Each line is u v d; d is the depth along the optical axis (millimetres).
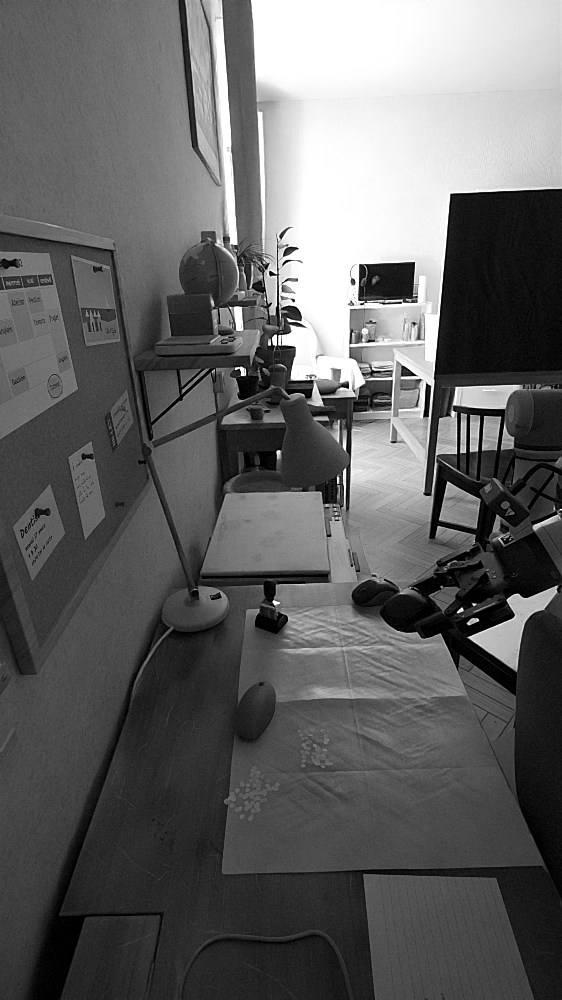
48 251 539
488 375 2846
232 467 2005
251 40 2213
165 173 1194
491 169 4285
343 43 3113
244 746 660
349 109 4105
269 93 3908
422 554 2517
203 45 1857
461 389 4701
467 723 681
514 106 4104
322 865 524
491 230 2536
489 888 499
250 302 1736
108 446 702
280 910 489
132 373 814
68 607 547
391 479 3445
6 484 442
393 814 570
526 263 2602
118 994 435
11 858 451
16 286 470
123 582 784
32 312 498
